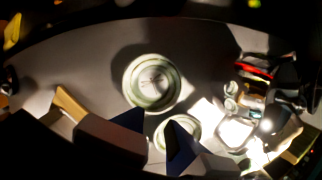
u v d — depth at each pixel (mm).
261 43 215
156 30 186
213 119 239
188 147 55
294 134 182
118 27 176
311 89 153
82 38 170
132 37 183
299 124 183
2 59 420
